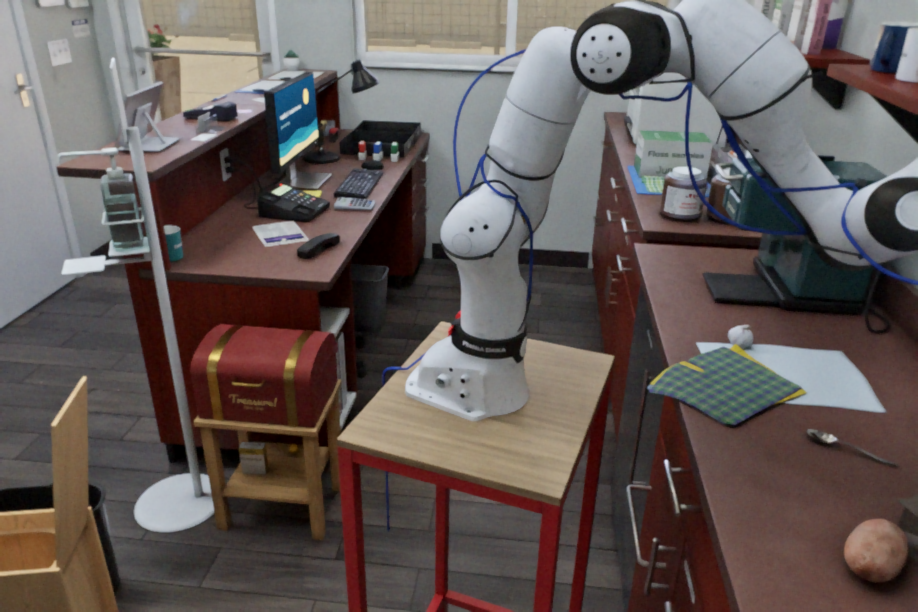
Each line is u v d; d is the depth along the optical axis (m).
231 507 2.341
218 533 2.237
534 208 1.133
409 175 3.564
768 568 0.969
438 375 1.256
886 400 1.343
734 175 1.663
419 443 1.163
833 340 1.549
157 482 2.445
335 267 2.235
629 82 0.883
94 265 1.932
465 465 1.115
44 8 3.514
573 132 3.846
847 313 1.668
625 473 2.078
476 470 1.105
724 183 2.166
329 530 2.255
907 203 0.829
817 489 1.115
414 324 3.510
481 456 1.136
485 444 1.164
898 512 1.073
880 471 1.157
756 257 1.890
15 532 1.735
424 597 2.028
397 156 3.352
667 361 1.460
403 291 3.846
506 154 1.043
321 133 3.660
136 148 1.850
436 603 1.847
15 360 3.144
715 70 0.866
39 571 1.565
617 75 0.877
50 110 3.600
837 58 1.894
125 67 3.979
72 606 1.627
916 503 0.998
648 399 1.785
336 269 2.222
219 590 2.040
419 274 4.052
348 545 1.270
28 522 1.736
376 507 2.351
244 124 2.673
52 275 3.719
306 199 2.709
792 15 2.104
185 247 2.362
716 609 1.061
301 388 1.977
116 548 2.176
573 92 0.988
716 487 1.114
